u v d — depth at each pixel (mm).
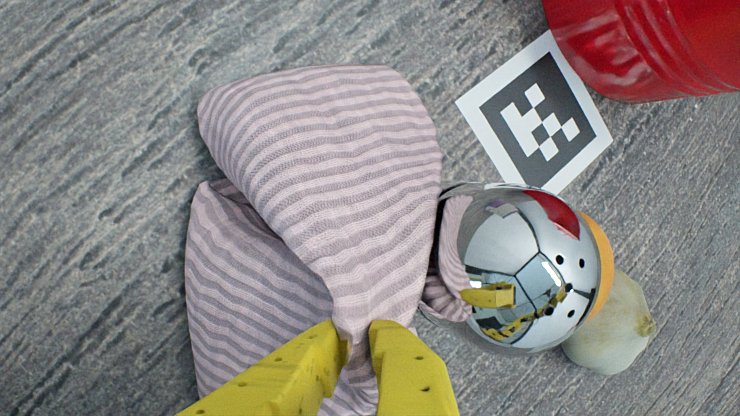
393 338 102
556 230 113
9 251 158
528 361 223
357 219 129
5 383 159
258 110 147
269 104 149
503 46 207
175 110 172
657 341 249
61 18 157
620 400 244
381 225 130
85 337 168
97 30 161
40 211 160
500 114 209
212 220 159
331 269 112
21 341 161
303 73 162
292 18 181
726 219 260
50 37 156
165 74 170
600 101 224
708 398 270
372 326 109
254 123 144
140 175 170
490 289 113
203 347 156
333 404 134
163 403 177
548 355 226
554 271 110
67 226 163
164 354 176
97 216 166
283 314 135
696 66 163
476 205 124
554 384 229
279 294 134
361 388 112
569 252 112
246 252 140
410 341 99
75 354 167
